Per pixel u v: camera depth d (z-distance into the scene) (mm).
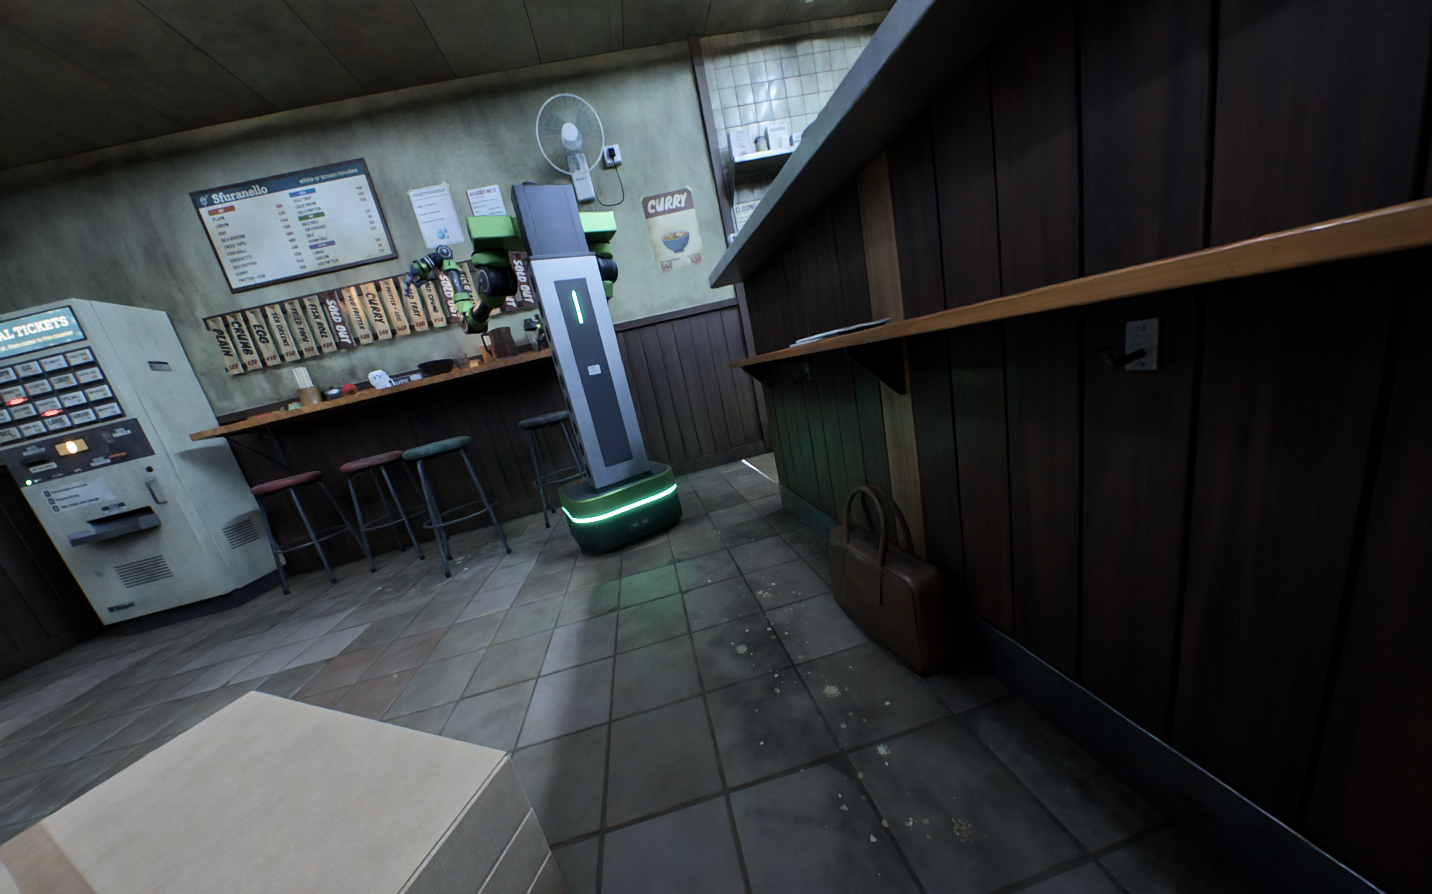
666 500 1631
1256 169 279
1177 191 321
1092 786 496
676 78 2109
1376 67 225
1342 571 286
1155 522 395
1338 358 265
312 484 2266
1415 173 223
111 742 1081
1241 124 280
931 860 465
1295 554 307
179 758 422
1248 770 367
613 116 2105
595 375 1499
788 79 2182
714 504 1865
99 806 377
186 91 1679
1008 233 466
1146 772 458
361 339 2126
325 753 384
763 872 491
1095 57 349
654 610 1119
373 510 2341
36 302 1914
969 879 441
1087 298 303
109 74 1523
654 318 2324
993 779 530
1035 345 469
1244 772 370
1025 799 500
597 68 2051
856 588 813
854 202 728
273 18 1492
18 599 1866
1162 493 383
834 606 956
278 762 386
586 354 1475
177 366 1982
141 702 1267
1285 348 287
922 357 658
